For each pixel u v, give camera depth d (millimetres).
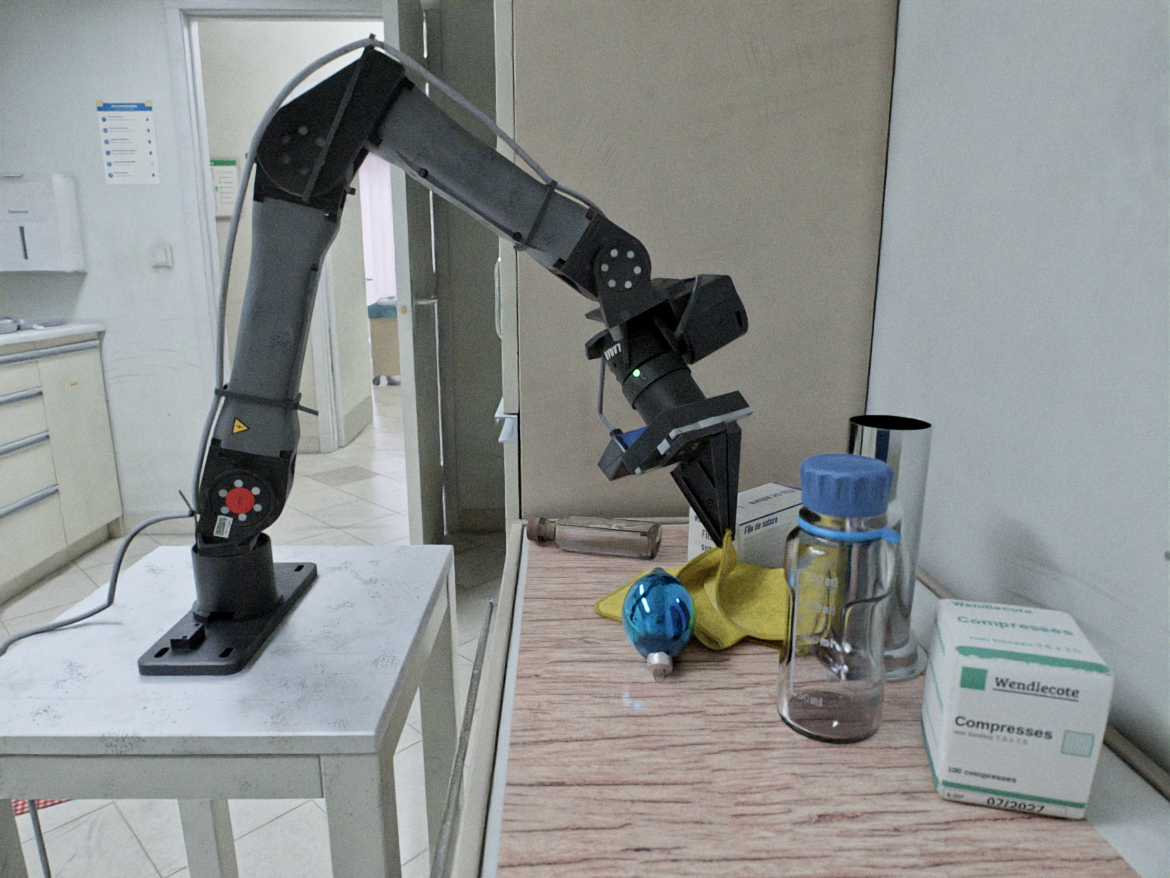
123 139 2778
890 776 427
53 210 2691
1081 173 498
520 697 506
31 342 2534
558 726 475
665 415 585
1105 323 478
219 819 820
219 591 581
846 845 376
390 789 502
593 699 505
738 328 655
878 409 828
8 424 2421
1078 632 408
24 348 2499
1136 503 453
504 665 544
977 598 631
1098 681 367
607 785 420
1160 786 411
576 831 385
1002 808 401
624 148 780
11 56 2695
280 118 510
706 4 752
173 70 2722
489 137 2844
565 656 560
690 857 368
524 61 756
